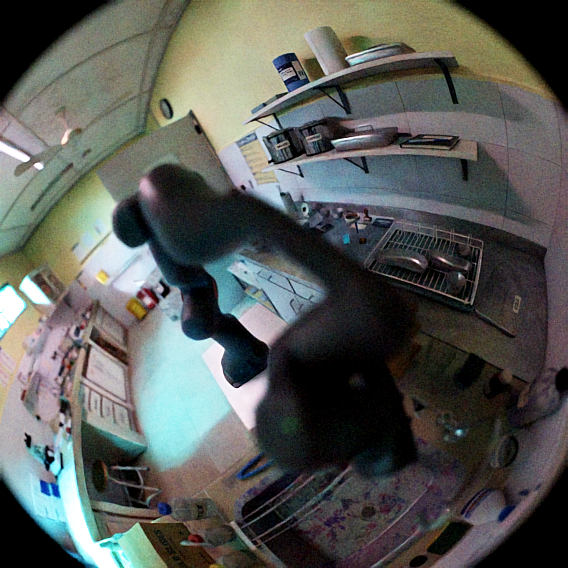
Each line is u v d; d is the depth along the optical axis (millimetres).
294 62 499
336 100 647
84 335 1914
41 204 1424
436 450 271
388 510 287
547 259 310
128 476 1169
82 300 2720
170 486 1060
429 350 443
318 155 764
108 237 2798
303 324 208
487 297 434
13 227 960
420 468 341
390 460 164
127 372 2389
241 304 2392
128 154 1180
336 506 357
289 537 285
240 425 1356
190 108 1316
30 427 519
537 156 175
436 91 336
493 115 234
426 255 676
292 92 571
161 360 2290
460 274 482
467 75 190
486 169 406
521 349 287
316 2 208
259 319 943
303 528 326
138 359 2532
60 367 1457
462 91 260
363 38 313
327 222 1149
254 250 1219
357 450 142
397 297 165
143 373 2258
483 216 539
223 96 1011
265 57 606
